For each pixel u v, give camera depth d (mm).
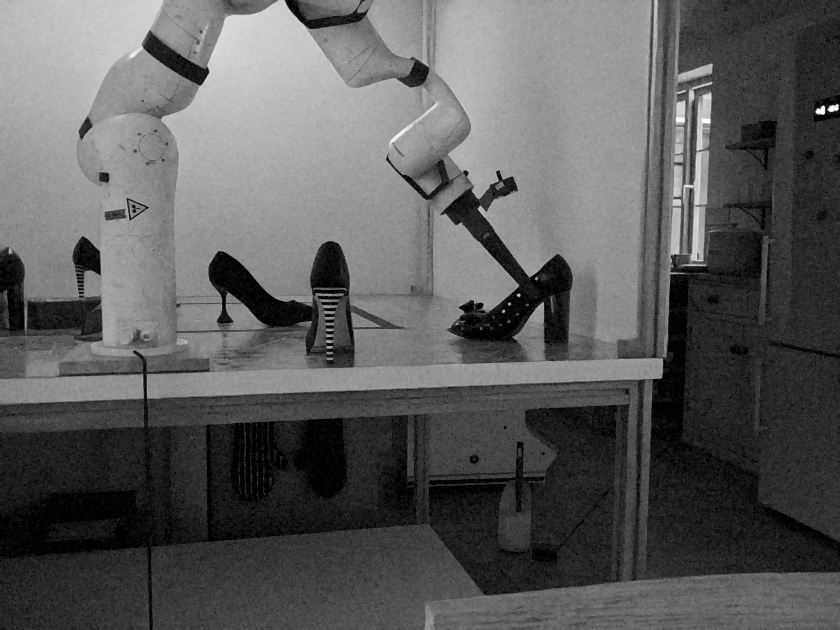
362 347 1306
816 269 2987
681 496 3530
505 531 2879
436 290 2411
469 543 2970
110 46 2190
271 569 2146
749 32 4381
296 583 2061
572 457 4133
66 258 2213
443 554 2257
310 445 2929
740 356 3964
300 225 2362
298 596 1988
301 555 2241
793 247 3104
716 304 4147
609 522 3201
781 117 3159
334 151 2366
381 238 2425
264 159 2318
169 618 1868
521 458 2921
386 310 1940
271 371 1084
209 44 1129
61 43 2159
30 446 2719
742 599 512
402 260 2447
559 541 2998
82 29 2168
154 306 1096
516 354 1246
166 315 1112
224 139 2286
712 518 3258
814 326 3002
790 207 3117
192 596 1982
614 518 1283
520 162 1764
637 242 1297
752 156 4372
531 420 4949
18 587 2023
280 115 2318
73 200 2203
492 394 1186
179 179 2266
